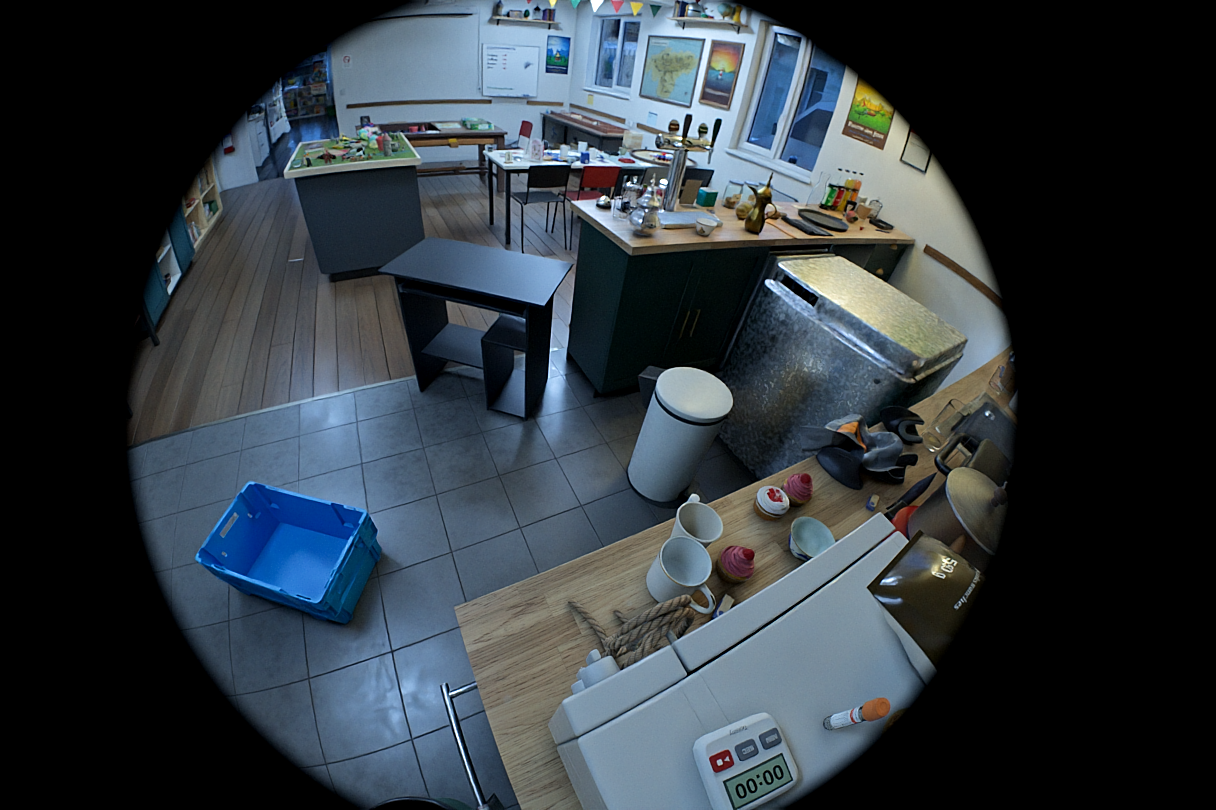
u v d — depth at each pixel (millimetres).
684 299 1977
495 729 479
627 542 697
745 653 335
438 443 1965
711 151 1717
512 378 2333
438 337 2186
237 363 2242
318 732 1063
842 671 324
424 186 5054
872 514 785
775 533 736
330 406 2068
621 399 2334
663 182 1984
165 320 2514
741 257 1939
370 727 1106
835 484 837
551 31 5381
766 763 254
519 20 5040
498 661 541
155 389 2010
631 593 632
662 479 1708
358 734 1084
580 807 421
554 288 1698
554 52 5638
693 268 1854
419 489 1765
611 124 5377
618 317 1868
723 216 2066
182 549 1397
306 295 2855
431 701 1189
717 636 346
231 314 2611
